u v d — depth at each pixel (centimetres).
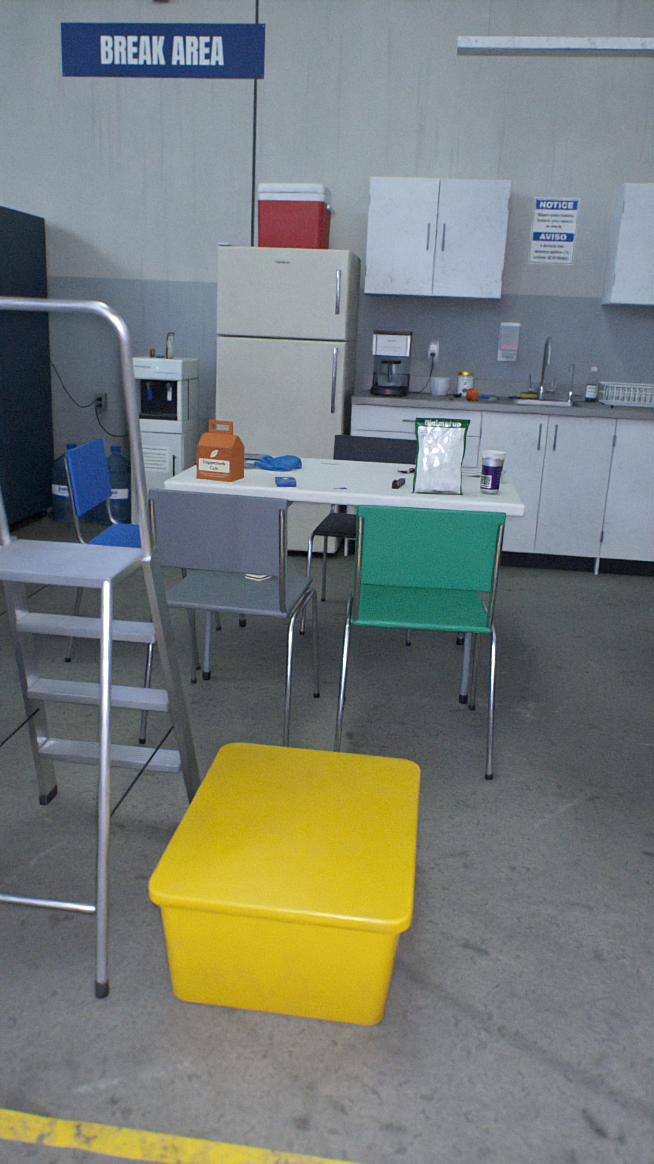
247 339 476.0
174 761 224.7
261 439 489.2
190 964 168.5
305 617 378.3
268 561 257.4
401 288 495.7
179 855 173.6
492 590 250.9
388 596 283.4
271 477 319.7
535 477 485.4
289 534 501.4
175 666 211.3
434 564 250.7
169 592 277.4
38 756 227.5
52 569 177.6
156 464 529.7
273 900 161.3
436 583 253.0
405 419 482.3
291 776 205.9
